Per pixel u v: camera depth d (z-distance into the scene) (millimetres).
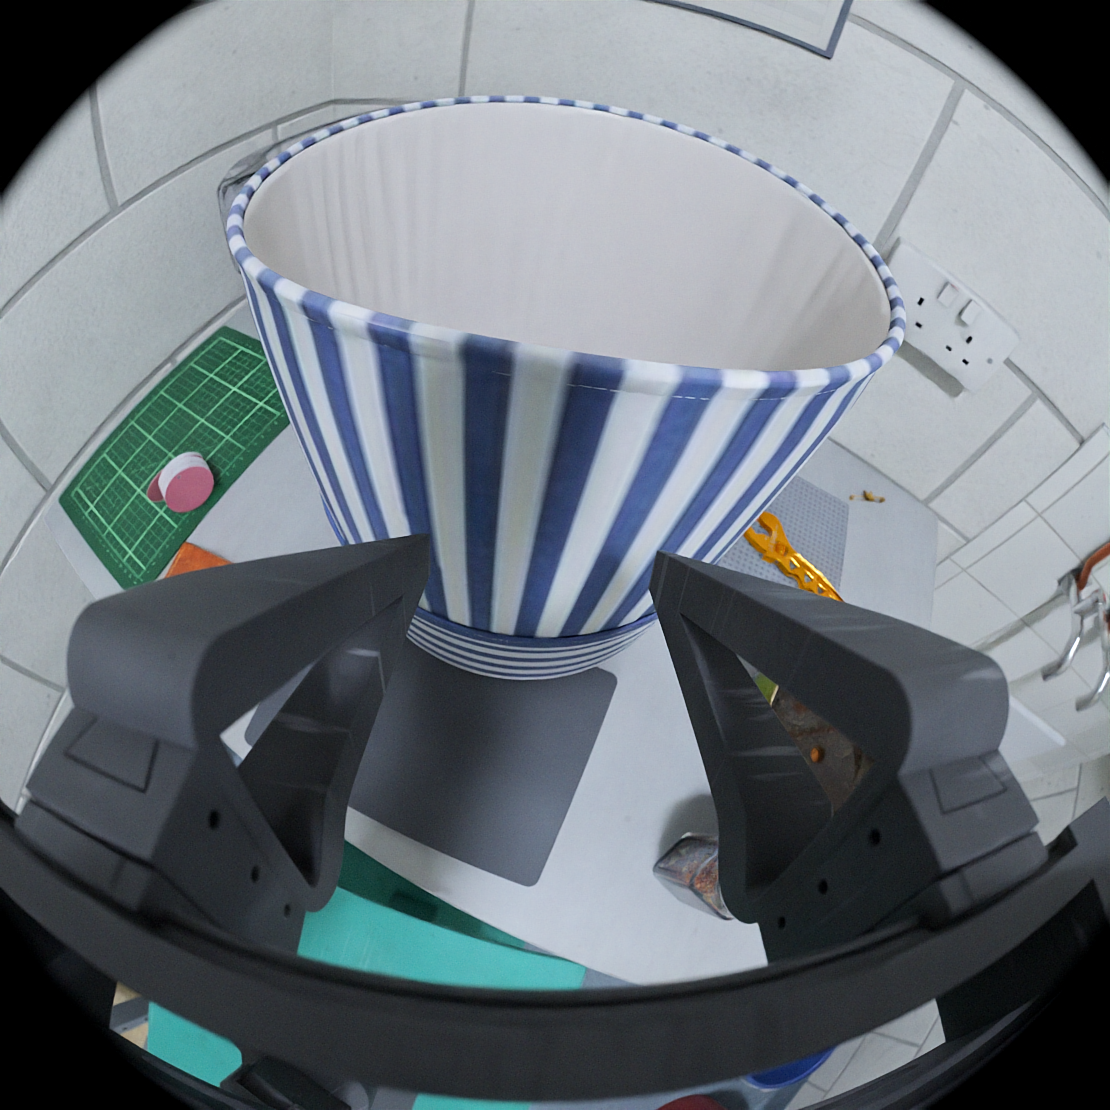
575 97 343
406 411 120
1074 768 633
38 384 285
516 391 107
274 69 297
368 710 80
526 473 133
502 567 184
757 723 80
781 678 63
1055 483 363
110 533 356
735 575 88
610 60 294
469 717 345
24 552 340
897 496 516
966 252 277
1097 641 434
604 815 329
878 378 437
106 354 363
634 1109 718
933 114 194
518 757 337
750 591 76
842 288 197
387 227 254
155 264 360
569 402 109
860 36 169
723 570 92
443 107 206
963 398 388
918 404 429
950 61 135
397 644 94
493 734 342
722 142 220
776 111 277
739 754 75
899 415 454
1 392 237
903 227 301
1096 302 203
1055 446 340
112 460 389
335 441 151
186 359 462
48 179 152
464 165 250
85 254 261
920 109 198
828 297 211
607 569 186
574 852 314
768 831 67
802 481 494
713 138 222
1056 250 205
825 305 215
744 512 179
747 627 72
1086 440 303
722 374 102
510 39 299
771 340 268
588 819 327
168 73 185
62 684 450
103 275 301
